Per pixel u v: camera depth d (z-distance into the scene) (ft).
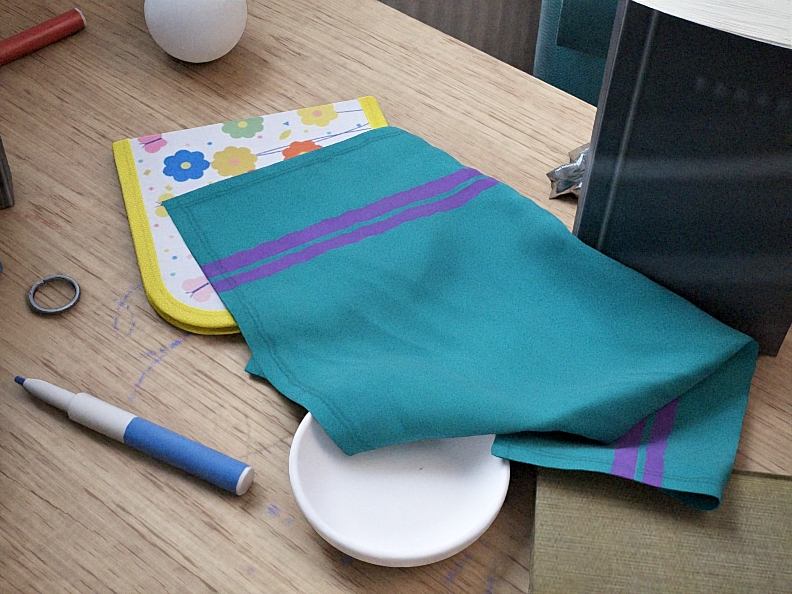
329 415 1.704
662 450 1.722
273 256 1.970
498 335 1.876
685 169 1.699
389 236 2.002
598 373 1.814
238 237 1.997
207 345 1.884
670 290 1.888
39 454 1.741
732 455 1.716
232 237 1.996
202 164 2.117
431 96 2.305
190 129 2.177
